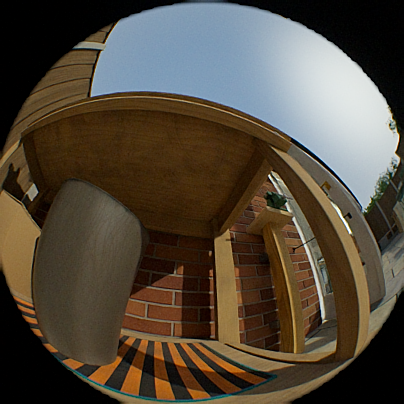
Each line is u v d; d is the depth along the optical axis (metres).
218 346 0.253
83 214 0.142
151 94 0.269
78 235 0.125
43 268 0.063
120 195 0.574
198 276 0.582
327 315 0.451
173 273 0.555
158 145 0.409
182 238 0.694
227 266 0.545
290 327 0.346
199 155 0.448
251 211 1.024
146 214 0.647
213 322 0.441
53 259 0.081
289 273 0.539
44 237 0.085
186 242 0.685
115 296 0.143
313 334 0.352
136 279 0.478
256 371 0.079
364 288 0.058
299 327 0.331
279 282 0.542
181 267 0.586
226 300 0.438
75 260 0.108
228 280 0.501
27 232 0.093
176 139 0.398
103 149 0.384
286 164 0.235
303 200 0.186
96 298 0.109
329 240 0.124
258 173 0.404
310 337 0.335
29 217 0.104
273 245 0.669
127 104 0.223
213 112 0.266
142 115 0.319
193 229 0.674
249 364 0.113
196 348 0.234
